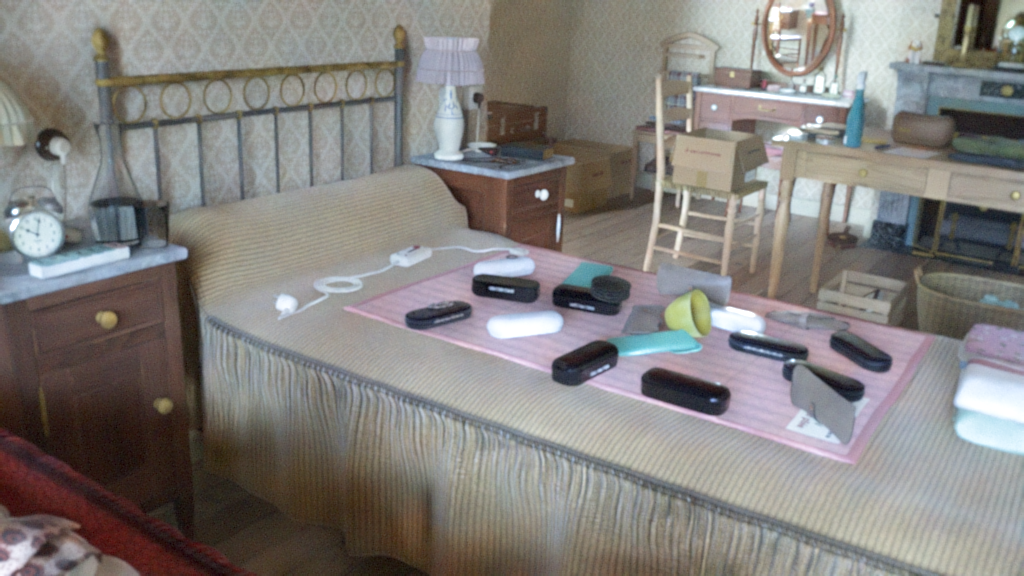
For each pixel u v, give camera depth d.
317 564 1.990
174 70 2.106
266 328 1.851
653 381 1.562
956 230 4.719
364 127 2.687
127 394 1.750
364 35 2.604
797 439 1.449
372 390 1.653
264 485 1.931
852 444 1.439
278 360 1.789
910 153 3.157
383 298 2.031
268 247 2.074
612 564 1.452
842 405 1.429
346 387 1.693
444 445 1.586
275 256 2.095
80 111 1.932
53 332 1.584
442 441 1.592
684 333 1.828
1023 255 4.582
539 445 1.463
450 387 1.606
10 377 1.561
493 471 1.550
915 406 1.602
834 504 1.260
